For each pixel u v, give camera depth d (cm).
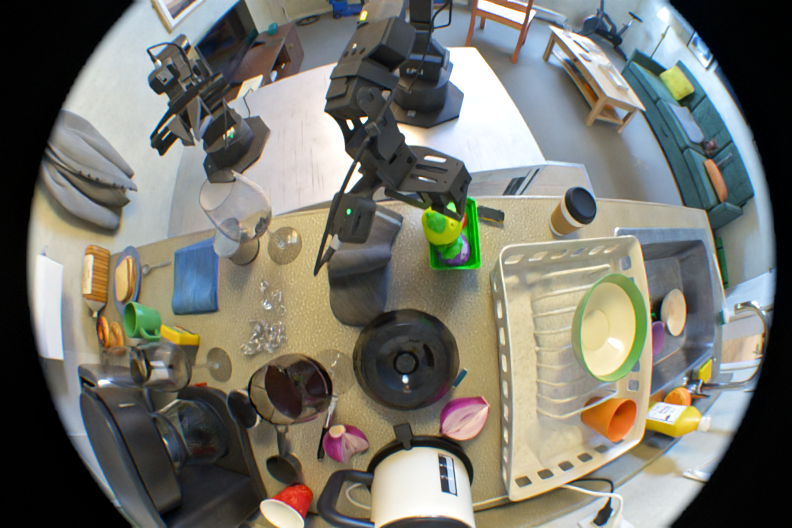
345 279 46.2
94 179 39.8
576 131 159.7
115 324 43.4
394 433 41.2
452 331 44.9
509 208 49.4
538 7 189.9
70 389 21.3
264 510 28.0
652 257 60.4
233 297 47.2
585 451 34.8
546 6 185.0
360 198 28.0
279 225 50.1
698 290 50.1
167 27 50.5
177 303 45.5
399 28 19.8
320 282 47.4
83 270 38.7
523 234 48.2
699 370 34.7
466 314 45.5
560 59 164.4
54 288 21.3
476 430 35.6
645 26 118.3
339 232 29.3
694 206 126.8
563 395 40.9
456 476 29.9
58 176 20.1
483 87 62.5
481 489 37.5
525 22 134.4
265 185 57.4
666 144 146.3
